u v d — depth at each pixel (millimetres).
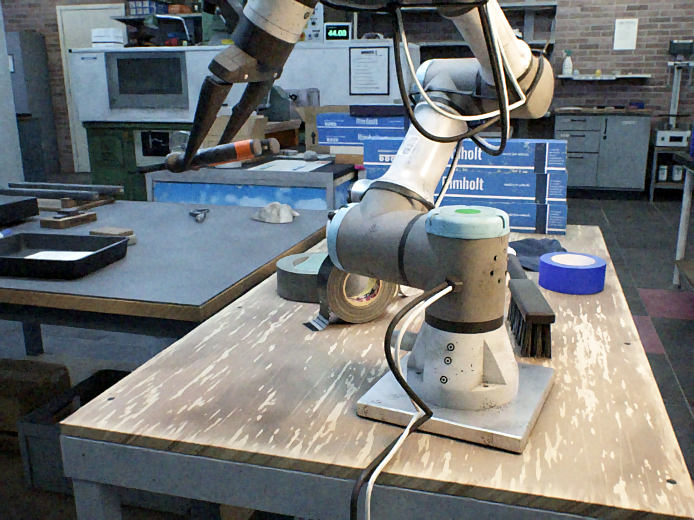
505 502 600
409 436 687
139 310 1100
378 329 987
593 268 1138
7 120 5830
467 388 698
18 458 1606
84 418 726
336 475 640
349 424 711
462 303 694
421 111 837
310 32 5221
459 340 702
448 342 706
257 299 1127
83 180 8132
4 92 5778
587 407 747
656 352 2878
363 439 681
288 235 1561
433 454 653
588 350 907
